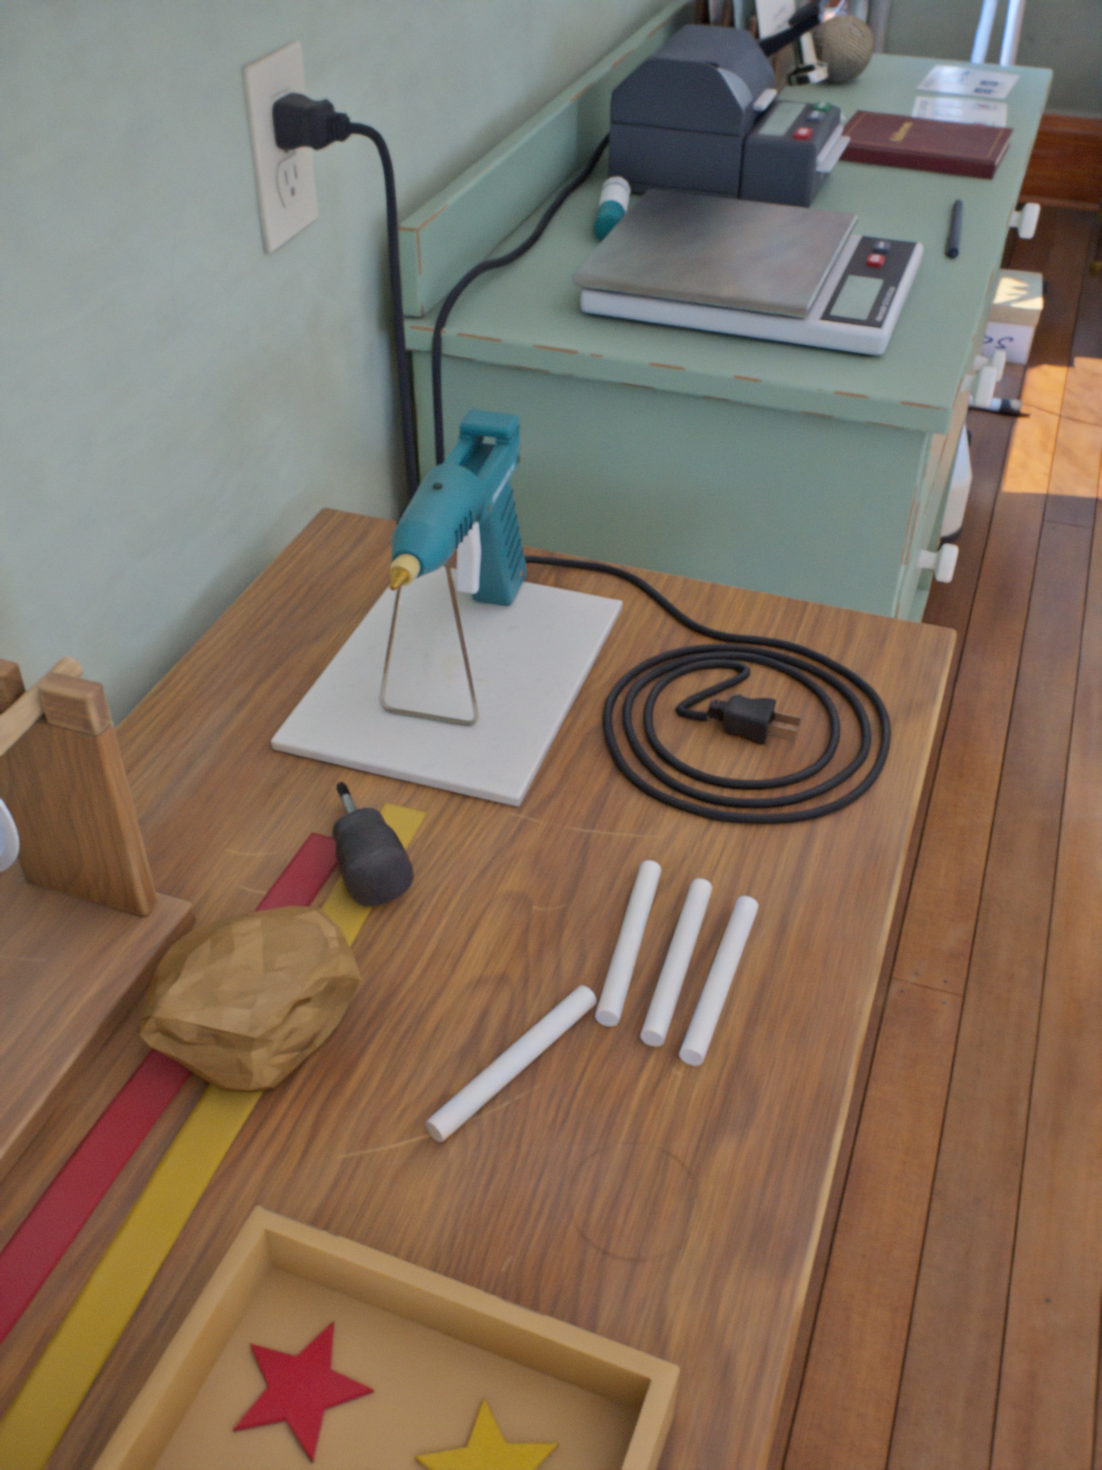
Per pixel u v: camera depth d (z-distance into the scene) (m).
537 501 1.137
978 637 2.114
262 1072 0.597
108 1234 0.565
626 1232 0.566
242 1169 0.589
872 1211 1.373
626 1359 0.490
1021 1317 1.290
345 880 0.687
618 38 1.505
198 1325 0.500
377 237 1.066
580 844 0.739
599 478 1.104
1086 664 2.062
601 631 0.874
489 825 0.750
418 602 0.898
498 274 1.132
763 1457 0.500
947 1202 1.381
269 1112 0.610
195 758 0.792
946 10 3.397
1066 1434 1.209
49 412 0.746
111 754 0.618
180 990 0.596
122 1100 0.614
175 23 0.775
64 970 0.654
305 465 1.036
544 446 1.104
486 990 0.663
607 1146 0.597
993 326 2.813
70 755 0.620
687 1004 0.657
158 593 0.885
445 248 1.072
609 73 1.351
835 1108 0.612
